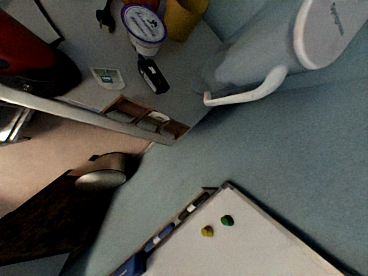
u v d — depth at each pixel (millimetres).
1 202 909
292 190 206
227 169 333
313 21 88
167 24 205
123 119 230
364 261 126
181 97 303
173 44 242
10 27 112
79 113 237
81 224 621
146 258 295
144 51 209
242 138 377
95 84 223
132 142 1103
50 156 894
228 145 399
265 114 382
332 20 95
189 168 461
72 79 198
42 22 168
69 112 230
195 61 275
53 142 860
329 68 266
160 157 762
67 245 515
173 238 286
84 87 219
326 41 104
